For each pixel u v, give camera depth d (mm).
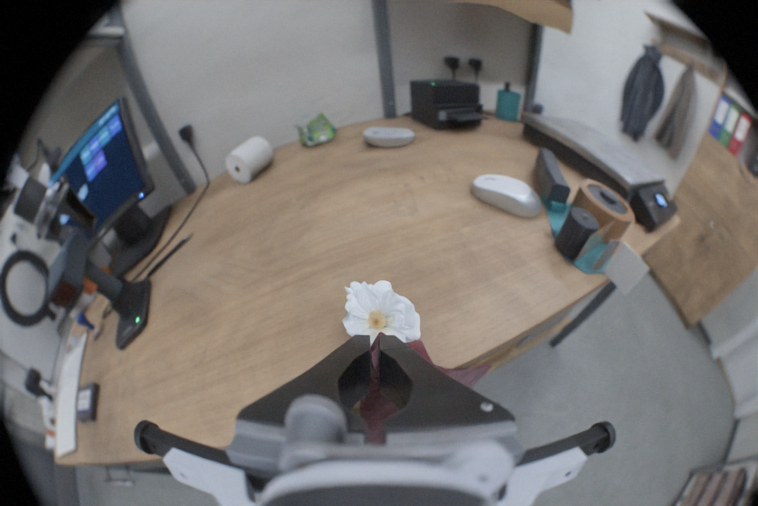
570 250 240
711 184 438
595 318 1087
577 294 227
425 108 464
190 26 149
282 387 80
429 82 416
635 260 185
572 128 389
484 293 237
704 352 784
